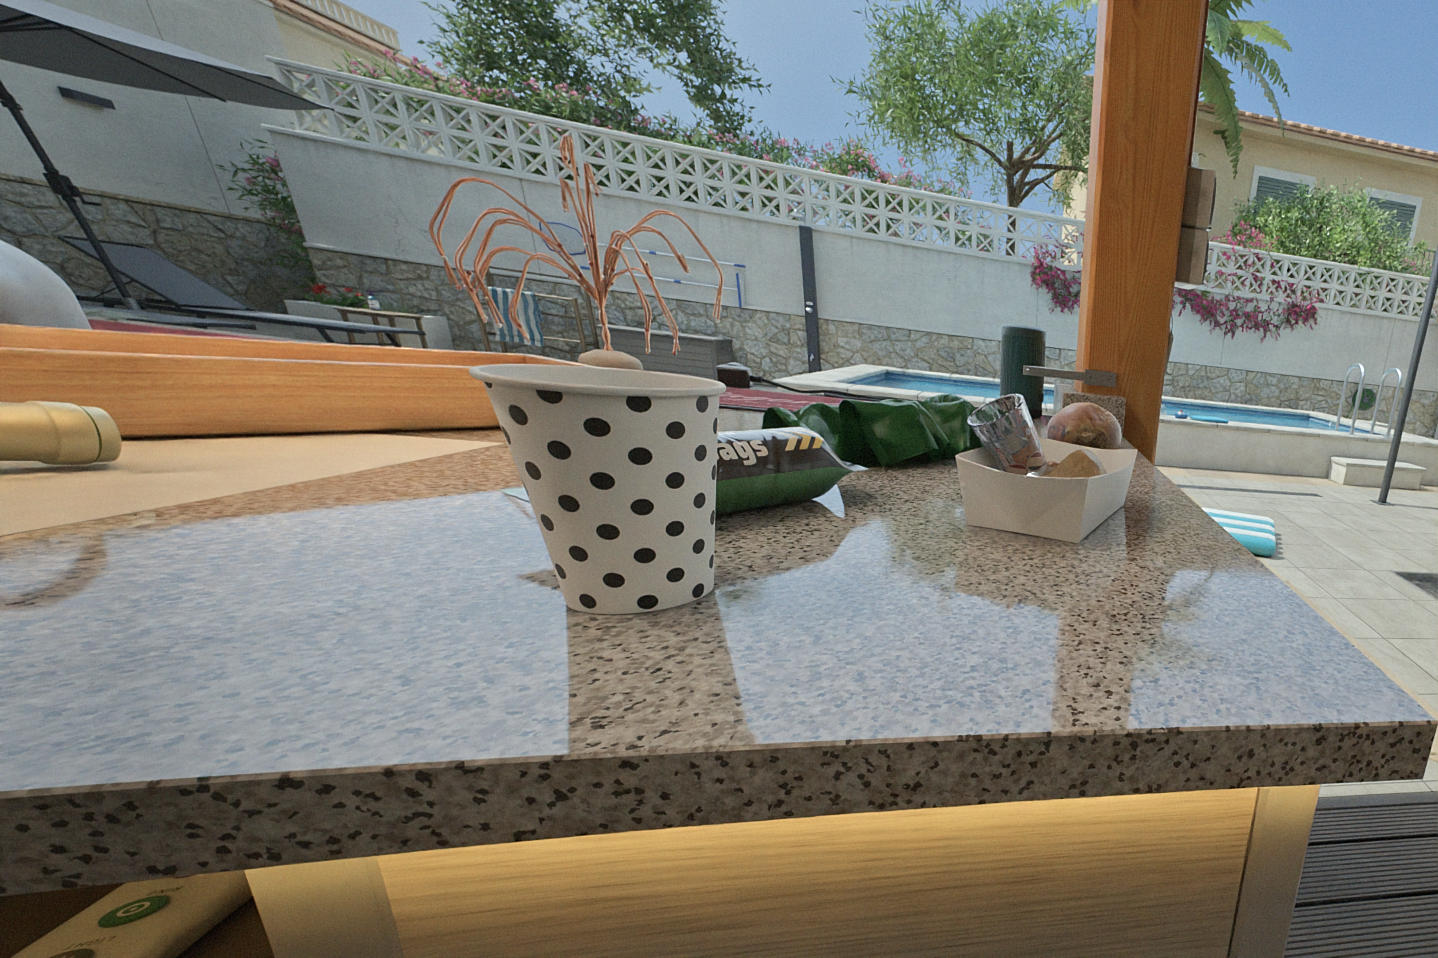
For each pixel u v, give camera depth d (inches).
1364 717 10.16
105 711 7.59
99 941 11.29
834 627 11.06
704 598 11.61
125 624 9.21
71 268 285.37
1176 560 16.87
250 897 12.60
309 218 292.25
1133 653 11.36
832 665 9.86
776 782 8.10
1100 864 11.23
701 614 11.01
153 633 9.06
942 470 24.32
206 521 12.64
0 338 17.99
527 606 10.68
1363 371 257.25
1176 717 9.51
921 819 10.11
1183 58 35.66
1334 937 49.06
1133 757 9.21
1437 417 444.38
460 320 311.71
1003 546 16.34
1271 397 412.55
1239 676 10.99
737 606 11.44
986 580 13.94
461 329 312.96
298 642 9.13
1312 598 120.97
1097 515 18.33
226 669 8.45
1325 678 11.30
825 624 11.13
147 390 16.58
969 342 361.31
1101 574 15.15
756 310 335.01
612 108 316.59
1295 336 403.84
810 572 13.29
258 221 342.88
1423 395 436.47
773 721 8.38
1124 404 39.69
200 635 9.10
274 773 6.90
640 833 9.16
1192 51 35.65
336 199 291.92
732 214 319.44
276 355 21.43
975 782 8.75
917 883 10.49
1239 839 11.77
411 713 7.92
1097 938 11.76
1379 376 425.56
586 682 8.82
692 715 8.34
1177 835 11.41
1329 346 411.01
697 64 337.59
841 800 8.38
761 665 9.65
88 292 289.71
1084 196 541.58
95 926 11.52
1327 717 10.02
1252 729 9.53
